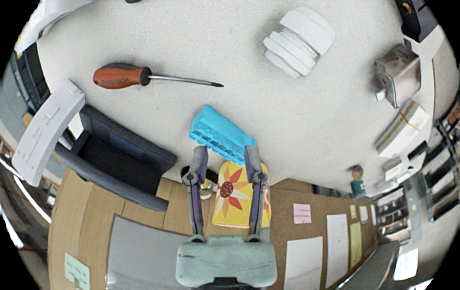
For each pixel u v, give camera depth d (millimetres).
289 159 210
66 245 98
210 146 145
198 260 54
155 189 238
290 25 53
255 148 132
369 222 653
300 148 184
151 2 52
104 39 67
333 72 90
